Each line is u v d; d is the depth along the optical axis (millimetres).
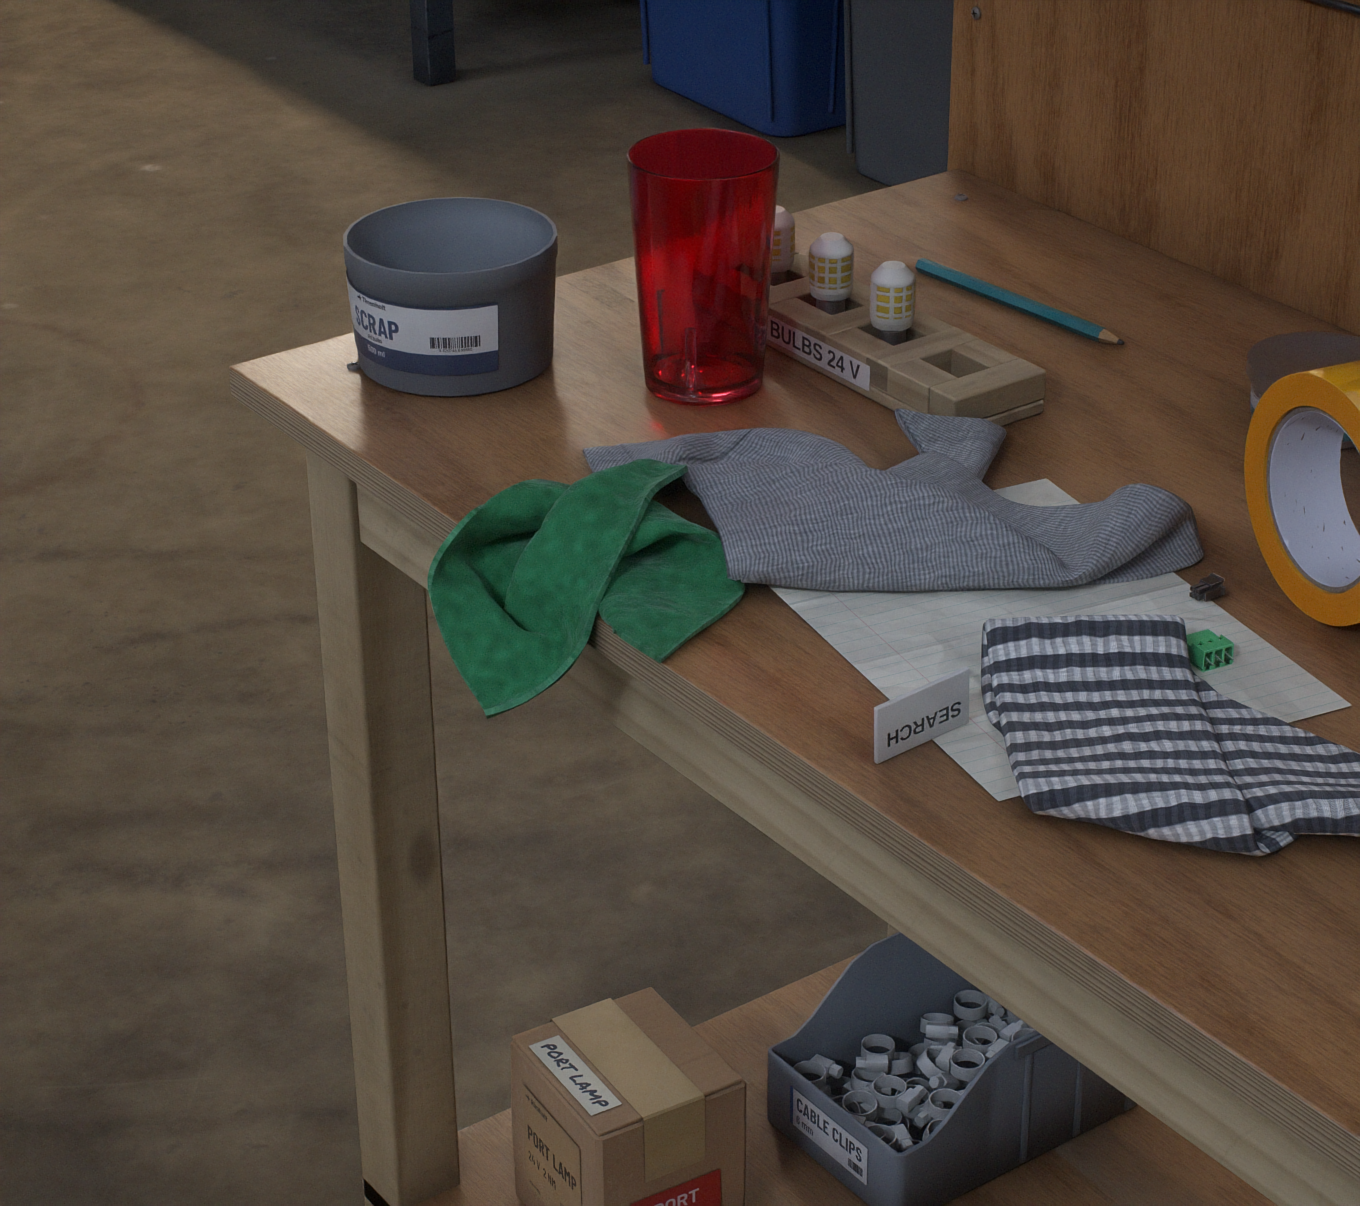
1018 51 1672
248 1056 2278
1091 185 1654
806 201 3960
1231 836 1072
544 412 1440
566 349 1510
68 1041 2298
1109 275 1593
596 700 1346
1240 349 1500
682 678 1205
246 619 2917
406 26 4697
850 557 1255
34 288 3711
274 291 3693
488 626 1267
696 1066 1652
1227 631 1231
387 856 1607
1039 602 1256
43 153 4170
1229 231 1573
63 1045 2294
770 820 1248
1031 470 1375
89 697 2781
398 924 1632
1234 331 1521
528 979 2365
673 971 2373
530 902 2464
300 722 2735
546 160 4119
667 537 1285
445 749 2688
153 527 3102
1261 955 1023
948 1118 1691
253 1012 2330
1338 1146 944
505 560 1298
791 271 1542
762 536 1261
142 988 2360
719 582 1264
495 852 2533
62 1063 2273
